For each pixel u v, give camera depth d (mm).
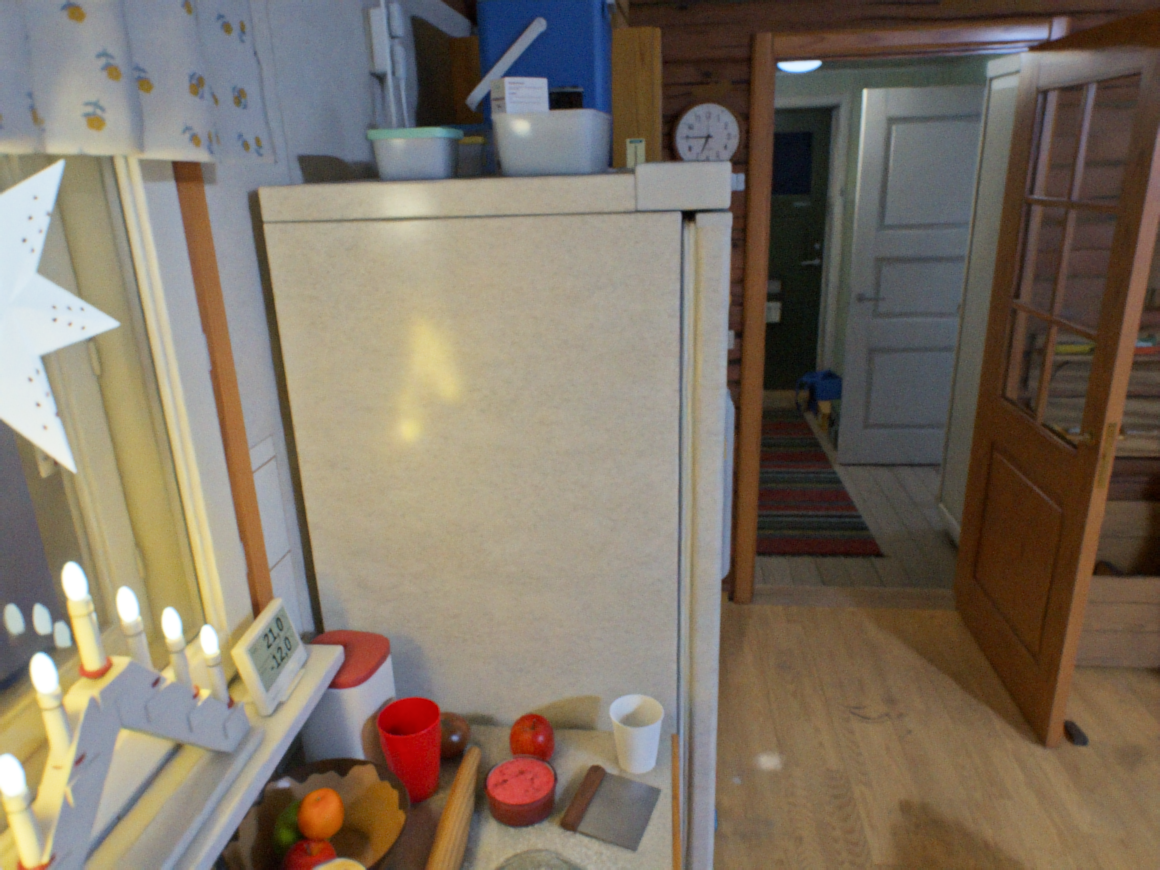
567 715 1339
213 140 848
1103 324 2194
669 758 1250
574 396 1163
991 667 2943
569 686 1321
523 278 1116
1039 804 2323
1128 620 2814
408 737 1126
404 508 1249
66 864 675
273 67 1212
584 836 1111
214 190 1055
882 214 4429
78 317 712
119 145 706
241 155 918
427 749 1146
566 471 1201
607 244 1090
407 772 1152
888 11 2677
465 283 1127
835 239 5865
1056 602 2453
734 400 3151
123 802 847
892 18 2693
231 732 931
